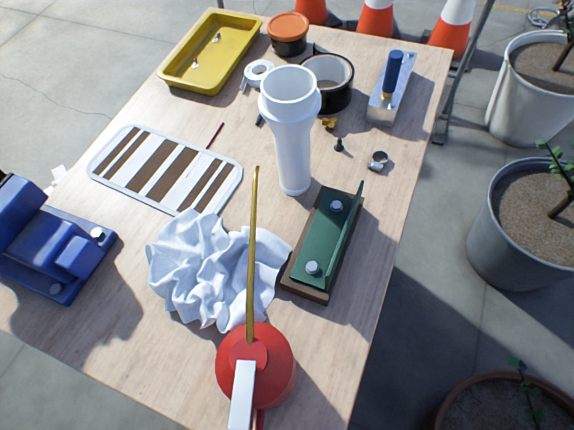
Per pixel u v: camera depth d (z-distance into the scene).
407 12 2.163
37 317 0.448
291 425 0.370
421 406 1.128
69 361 0.419
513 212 1.112
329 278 0.380
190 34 0.683
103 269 0.475
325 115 0.586
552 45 1.481
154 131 0.591
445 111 1.699
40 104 1.984
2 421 1.194
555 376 1.143
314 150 0.551
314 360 0.400
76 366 0.415
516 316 1.243
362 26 1.977
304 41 0.653
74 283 0.451
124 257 0.482
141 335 0.428
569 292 1.270
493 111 1.576
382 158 0.534
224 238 0.449
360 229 0.477
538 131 1.481
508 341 1.205
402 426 1.105
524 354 1.181
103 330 0.434
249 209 0.506
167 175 0.543
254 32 0.672
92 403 1.202
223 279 0.434
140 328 0.432
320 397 0.381
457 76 1.532
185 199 0.518
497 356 1.184
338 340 0.409
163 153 0.565
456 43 1.821
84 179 0.555
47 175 1.721
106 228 0.489
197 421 0.378
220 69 0.657
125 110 0.626
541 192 1.140
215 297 0.426
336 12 2.215
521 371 0.612
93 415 1.183
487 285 1.304
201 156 0.557
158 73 0.632
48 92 2.031
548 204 1.117
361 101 0.596
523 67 1.429
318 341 0.410
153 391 0.396
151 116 0.614
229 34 0.709
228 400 0.386
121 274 0.470
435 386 1.153
